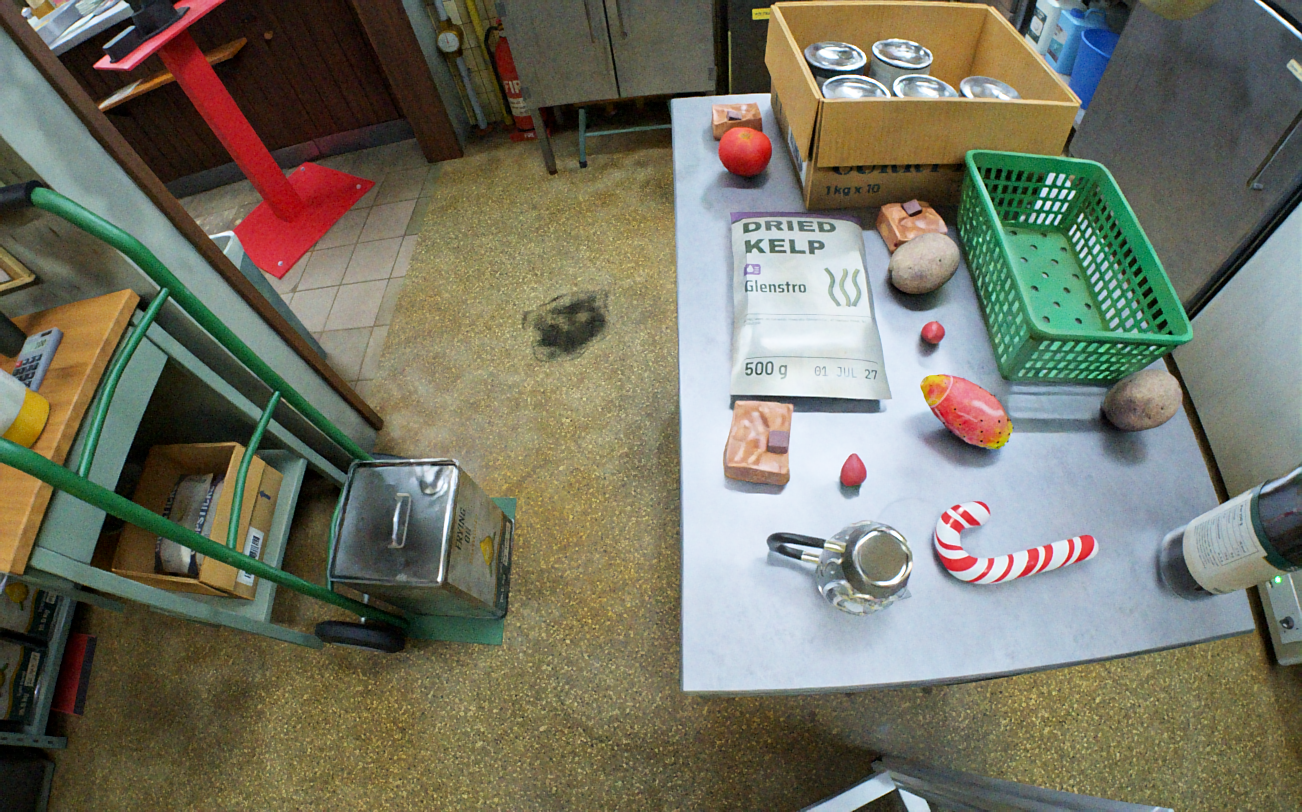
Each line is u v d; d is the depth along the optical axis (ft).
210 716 3.865
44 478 1.471
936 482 1.534
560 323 5.264
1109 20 5.236
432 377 5.177
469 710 3.741
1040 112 1.603
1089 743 2.988
